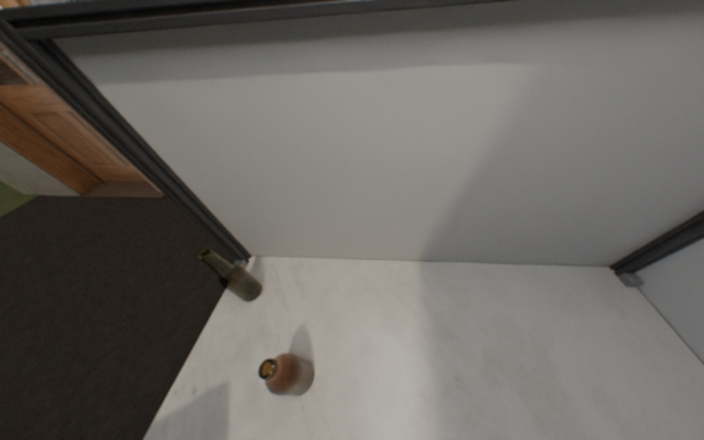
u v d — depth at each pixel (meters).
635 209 0.430
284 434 0.402
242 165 0.416
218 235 0.561
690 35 0.233
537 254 0.576
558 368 0.446
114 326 1.342
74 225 2.045
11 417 1.057
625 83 0.271
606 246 0.528
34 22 0.247
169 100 0.329
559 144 0.338
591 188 0.398
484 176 0.395
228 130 0.361
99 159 2.285
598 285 0.562
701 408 0.392
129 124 0.362
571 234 0.503
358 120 0.332
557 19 0.231
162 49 0.279
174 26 0.235
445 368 0.458
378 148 0.366
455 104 0.304
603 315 0.511
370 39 0.256
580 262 0.591
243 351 0.505
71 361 1.217
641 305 0.522
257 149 0.385
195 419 0.425
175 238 1.843
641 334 0.479
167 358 1.198
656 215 0.438
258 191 0.468
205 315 1.355
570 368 0.445
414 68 0.275
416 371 0.457
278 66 0.284
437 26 0.243
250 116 0.339
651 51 0.246
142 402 1.067
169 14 0.233
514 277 0.592
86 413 1.050
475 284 0.585
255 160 0.404
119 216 2.099
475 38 0.248
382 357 0.479
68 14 0.234
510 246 0.557
